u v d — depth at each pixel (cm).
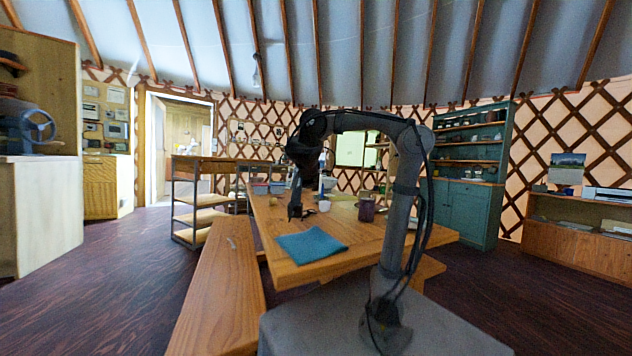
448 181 262.0
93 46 235.0
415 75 281.8
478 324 116.5
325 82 325.8
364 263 51.8
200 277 79.2
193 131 629.2
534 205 241.7
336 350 36.5
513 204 267.1
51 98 159.8
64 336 91.3
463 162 280.4
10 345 85.6
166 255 168.3
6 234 122.6
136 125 295.0
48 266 141.9
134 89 287.2
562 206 224.6
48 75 157.9
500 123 229.8
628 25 166.5
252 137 376.0
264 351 41.7
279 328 40.4
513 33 200.6
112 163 237.2
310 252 50.0
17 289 117.9
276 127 385.4
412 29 222.6
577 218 214.5
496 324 117.6
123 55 259.0
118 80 278.5
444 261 194.3
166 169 569.1
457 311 126.1
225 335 54.5
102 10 206.5
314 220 78.7
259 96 367.5
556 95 238.4
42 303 109.0
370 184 380.6
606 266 179.1
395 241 37.4
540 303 140.1
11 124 130.8
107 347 87.7
